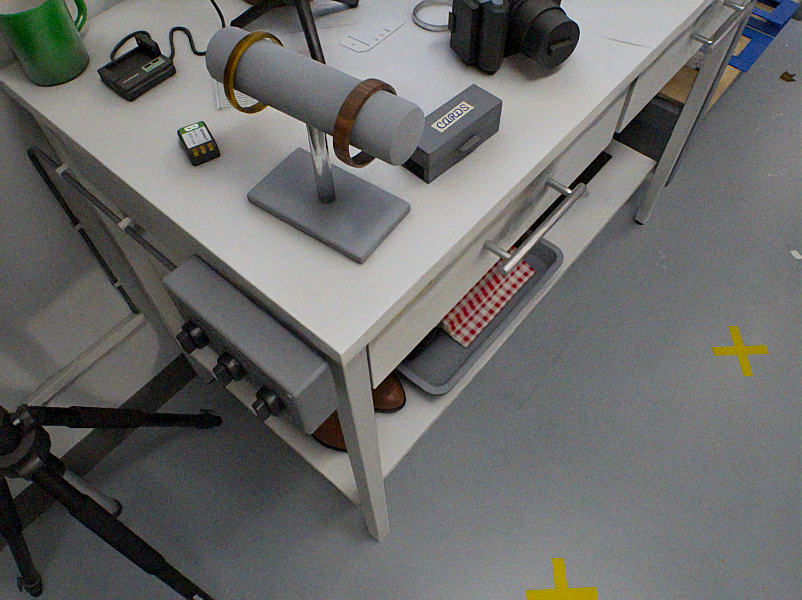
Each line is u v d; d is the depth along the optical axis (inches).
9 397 41.04
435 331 49.66
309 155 24.40
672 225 66.81
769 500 50.33
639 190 69.67
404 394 46.83
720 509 50.01
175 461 52.58
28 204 34.47
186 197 23.86
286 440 45.46
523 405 55.34
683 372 57.01
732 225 66.81
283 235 22.77
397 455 44.80
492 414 54.89
